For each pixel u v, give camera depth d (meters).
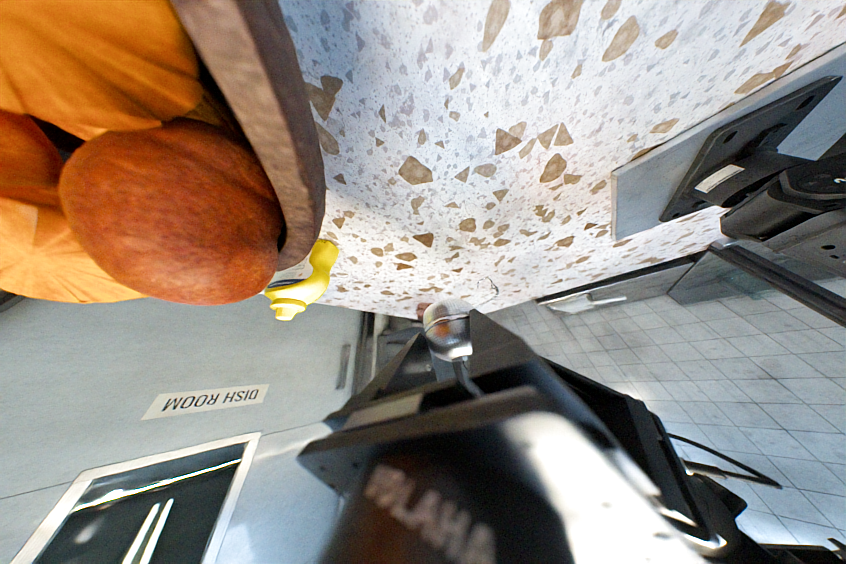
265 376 0.647
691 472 0.119
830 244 0.166
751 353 0.695
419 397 0.059
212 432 0.511
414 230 0.313
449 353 0.128
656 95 0.175
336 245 0.330
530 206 0.288
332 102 0.159
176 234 0.083
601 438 0.055
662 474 0.090
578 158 0.224
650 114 0.189
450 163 0.216
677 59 0.154
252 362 0.644
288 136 0.075
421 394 0.060
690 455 0.702
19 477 0.342
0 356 0.385
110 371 0.458
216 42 0.053
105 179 0.070
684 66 0.158
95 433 0.408
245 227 0.104
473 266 0.446
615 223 0.328
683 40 0.145
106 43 0.052
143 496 2.017
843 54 0.152
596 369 0.971
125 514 1.733
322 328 0.874
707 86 0.172
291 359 0.725
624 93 0.171
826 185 0.167
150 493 2.065
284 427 0.611
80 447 0.390
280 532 0.499
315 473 0.067
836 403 0.570
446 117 0.176
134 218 0.075
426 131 0.184
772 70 0.166
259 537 0.474
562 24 0.132
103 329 0.483
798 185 0.176
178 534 1.421
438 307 0.151
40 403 0.387
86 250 0.078
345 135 0.181
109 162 0.070
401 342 1.291
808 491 0.552
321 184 0.117
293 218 0.113
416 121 0.176
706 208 0.300
